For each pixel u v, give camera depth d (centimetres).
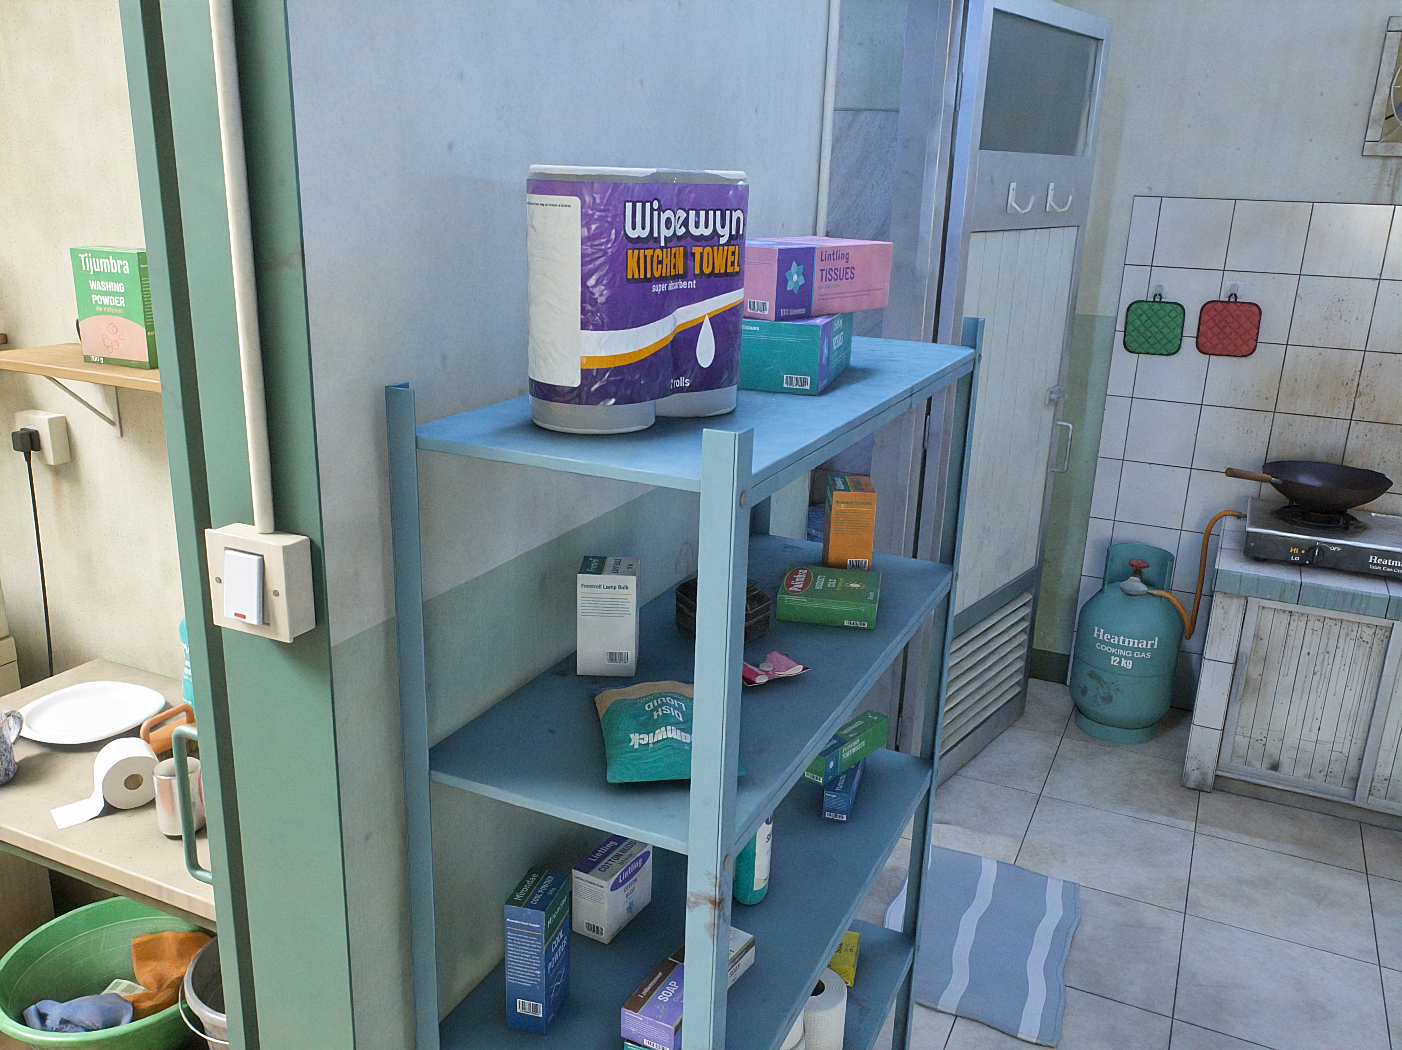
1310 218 333.8
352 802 107.7
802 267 124.8
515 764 111.7
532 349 103.3
